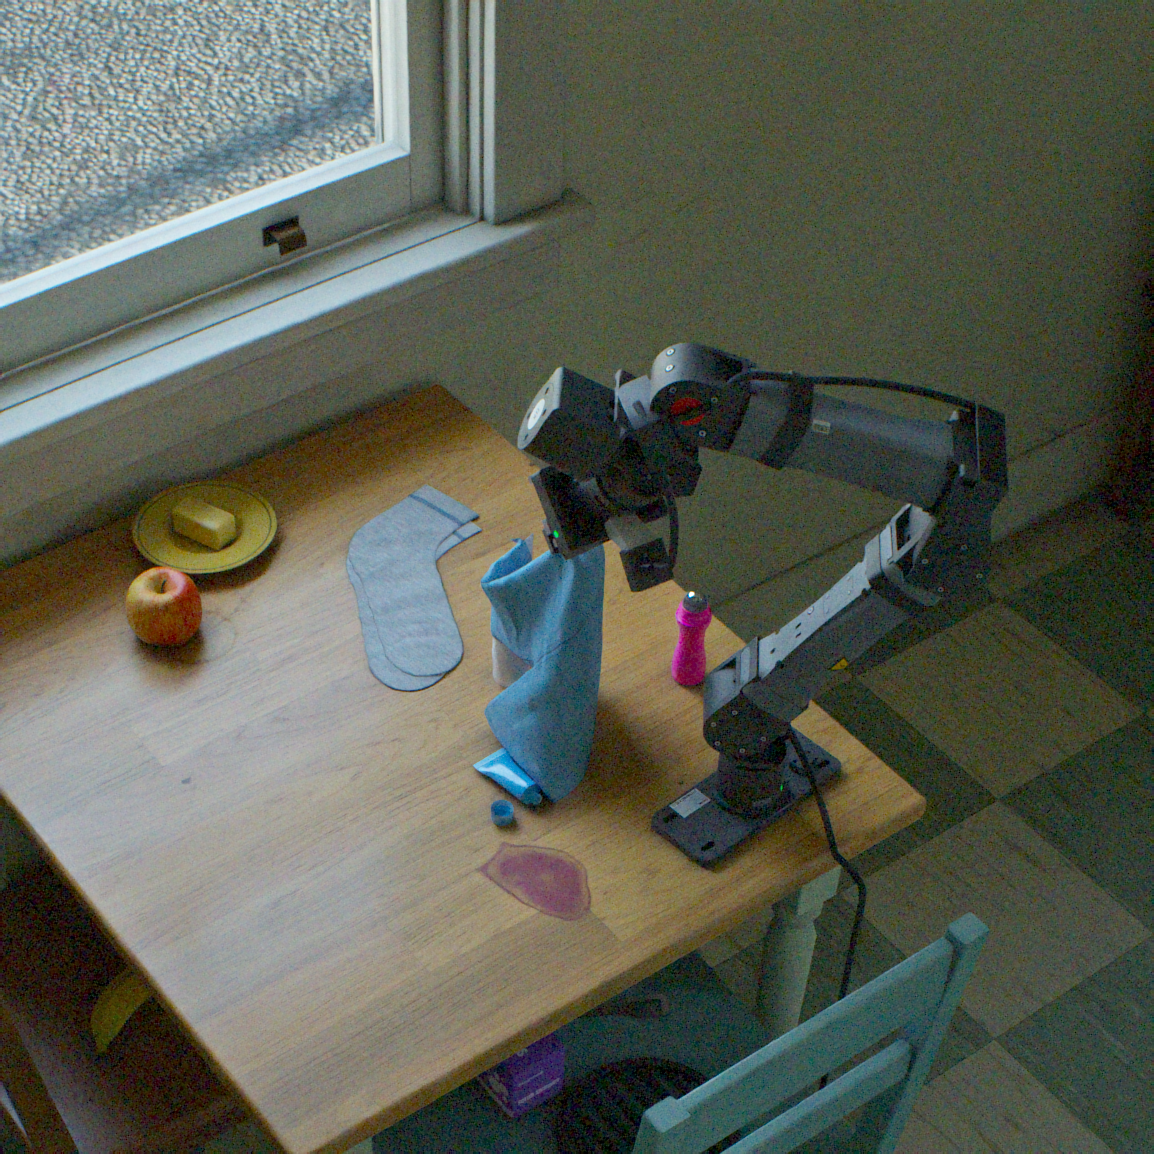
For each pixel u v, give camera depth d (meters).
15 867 2.379
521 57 2.167
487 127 2.219
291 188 2.211
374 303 2.235
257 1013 1.856
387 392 2.404
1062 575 3.352
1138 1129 2.705
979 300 2.967
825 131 2.546
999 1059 2.770
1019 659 3.232
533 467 2.314
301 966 1.888
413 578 2.194
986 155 2.761
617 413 1.660
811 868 1.969
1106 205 2.998
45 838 1.978
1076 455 3.370
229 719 2.074
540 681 1.964
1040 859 2.984
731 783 1.968
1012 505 3.353
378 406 2.411
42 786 2.018
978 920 1.785
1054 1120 2.712
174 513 2.211
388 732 2.065
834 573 3.174
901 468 1.672
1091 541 3.405
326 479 2.299
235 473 2.304
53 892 2.333
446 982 1.879
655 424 1.652
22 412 2.095
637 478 1.699
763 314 2.708
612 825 1.994
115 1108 2.160
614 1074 2.184
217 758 2.042
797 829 1.994
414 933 1.913
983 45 2.611
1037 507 3.404
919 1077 1.961
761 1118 2.161
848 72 2.501
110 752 2.046
